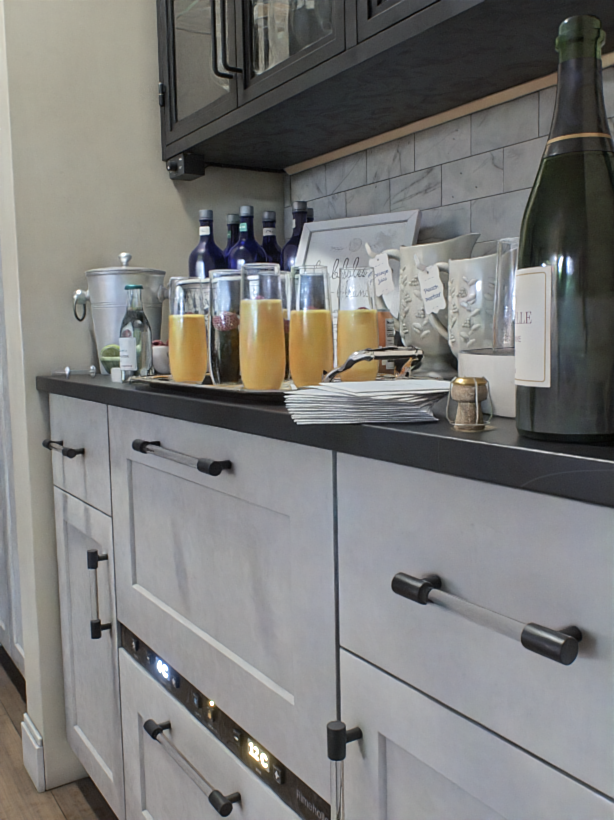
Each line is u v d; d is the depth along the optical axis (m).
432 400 0.731
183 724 1.153
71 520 1.580
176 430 1.100
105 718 1.502
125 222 1.735
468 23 1.016
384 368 1.226
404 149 1.557
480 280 1.073
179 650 1.147
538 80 1.247
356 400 0.703
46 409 1.670
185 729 1.148
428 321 1.226
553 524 0.550
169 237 1.794
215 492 1.023
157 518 1.203
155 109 1.755
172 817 1.237
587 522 0.526
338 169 1.747
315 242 1.518
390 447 0.660
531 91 1.275
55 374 1.621
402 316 1.269
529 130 1.293
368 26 1.122
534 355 0.564
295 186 1.899
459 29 1.036
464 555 0.628
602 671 0.524
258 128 1.518
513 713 0.595
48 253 1.650
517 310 0.582
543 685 0.568
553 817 0.569
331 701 0.809
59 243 1.661
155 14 1.740
